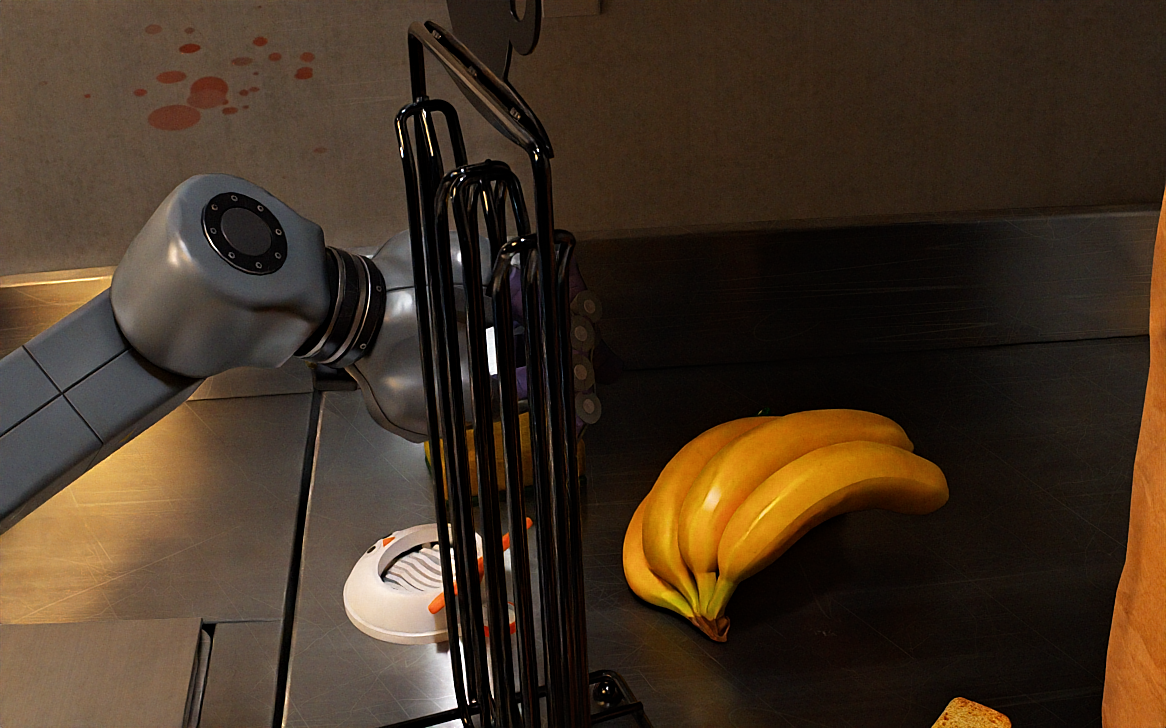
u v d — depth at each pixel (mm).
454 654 771
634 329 1125
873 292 1122
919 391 1101
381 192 1084
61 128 1045
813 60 1057
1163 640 578
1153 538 581
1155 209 1107
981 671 845
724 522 867
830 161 1093
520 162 1080
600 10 1033
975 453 1030
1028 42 1058
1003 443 1039
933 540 951
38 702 840
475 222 622
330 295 823
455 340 645
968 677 842
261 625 908
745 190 1099
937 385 1106
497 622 679
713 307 1120
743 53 1052
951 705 803
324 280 815
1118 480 994
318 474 1043
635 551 913
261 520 1000
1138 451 592
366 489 1026
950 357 1139
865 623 888
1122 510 966
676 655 873
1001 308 1134
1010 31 1053
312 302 802
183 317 777
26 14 1005
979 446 1037
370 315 834
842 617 894
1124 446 1028
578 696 652
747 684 849
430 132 657
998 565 926
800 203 1106
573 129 1071
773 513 846
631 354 1134
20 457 734
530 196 1092
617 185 1092
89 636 890
